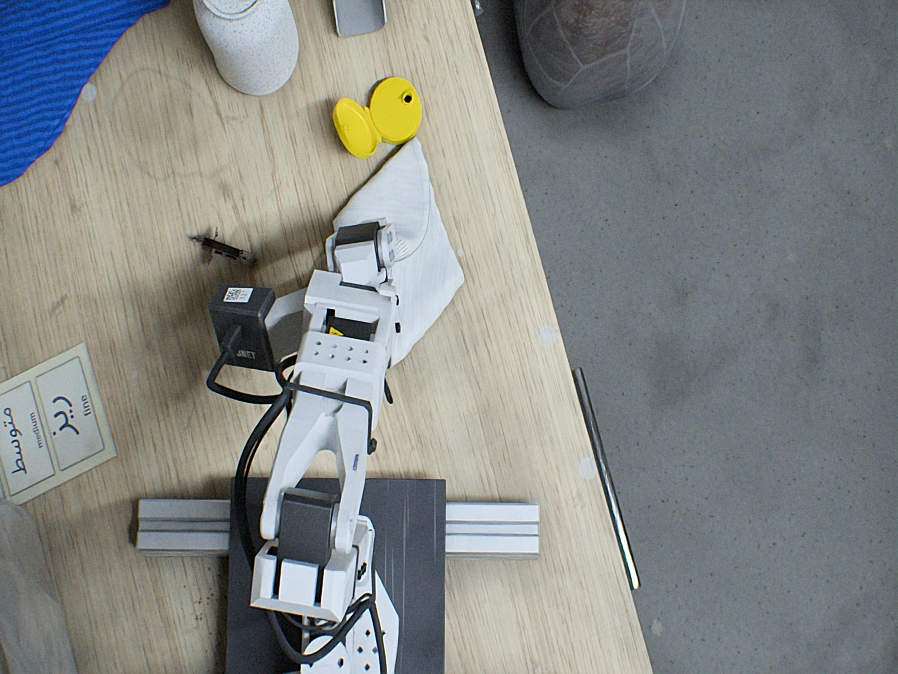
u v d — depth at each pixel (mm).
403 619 1084
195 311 1161
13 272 1166
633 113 2027
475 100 1190
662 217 2002
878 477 1942
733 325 1977
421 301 1150
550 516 1133
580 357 1970
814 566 1923
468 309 1161
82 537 1131
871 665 1901
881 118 2026
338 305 982
